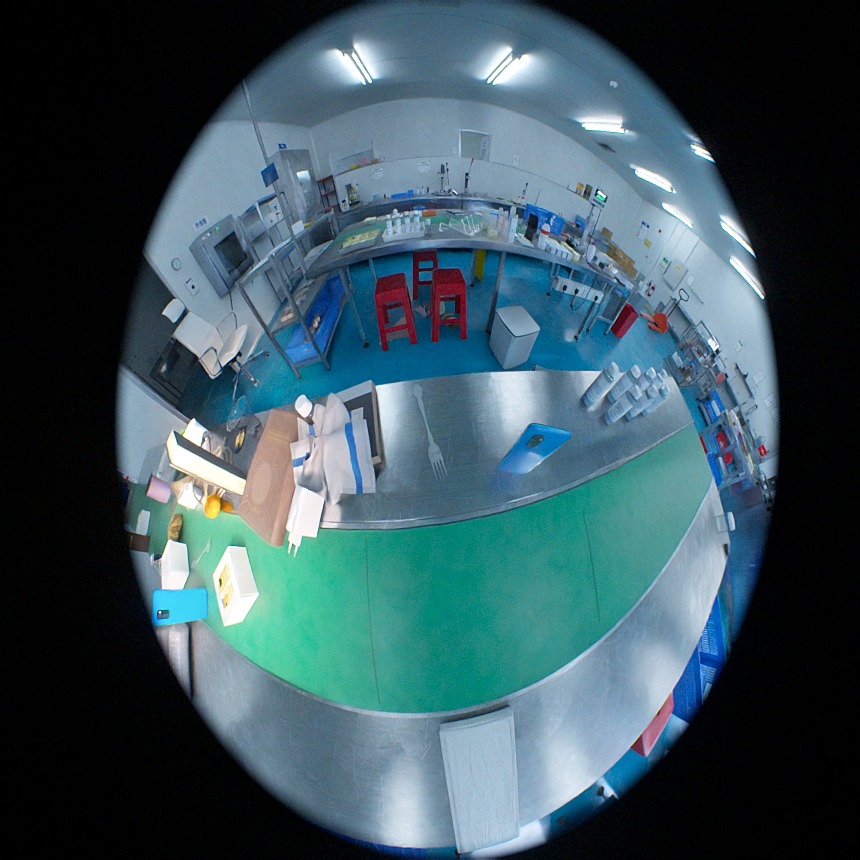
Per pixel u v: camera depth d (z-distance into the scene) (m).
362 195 1.960
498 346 1.420
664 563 0.219
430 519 0.307
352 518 0.299
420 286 2.026
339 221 1.793
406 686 0.180
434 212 1.214
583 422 0.397
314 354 1.327
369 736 0.125
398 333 1.614
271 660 0.145
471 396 0.416
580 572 0.255
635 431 0.391
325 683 0.158
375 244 0.897
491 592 0.255
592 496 0.317
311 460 0.310
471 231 1.005
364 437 0.318
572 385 0.447
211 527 0.218
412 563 0.274
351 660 0.189
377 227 1.112
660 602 0.181
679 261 1.926
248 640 0.143
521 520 0.305
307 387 1.376
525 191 2.045
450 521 0.306
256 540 0.244
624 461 0.350
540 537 0.291
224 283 0.898
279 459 0.293
